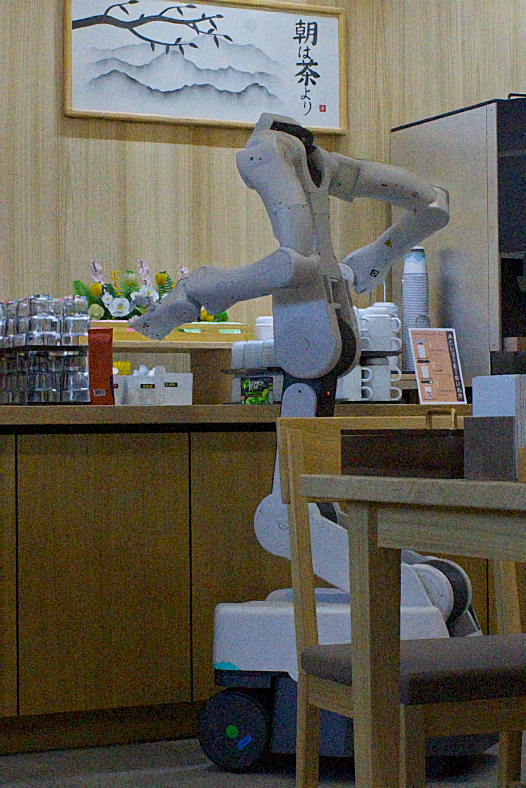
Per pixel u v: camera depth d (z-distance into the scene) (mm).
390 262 4805
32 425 4478
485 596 5001
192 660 4608
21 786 4043
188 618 4605
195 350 5463
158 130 5699
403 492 2253
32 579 4424
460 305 5637
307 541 2962
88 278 5585
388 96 6072
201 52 5754
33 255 5508
